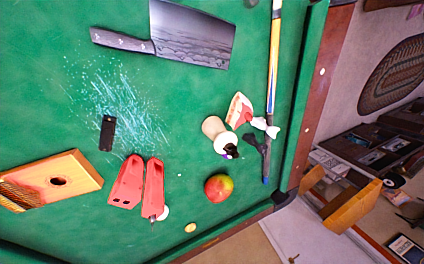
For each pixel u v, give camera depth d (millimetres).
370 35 1554
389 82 2205
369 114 2506
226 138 326
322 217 1369
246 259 1600
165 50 297
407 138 2087
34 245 421
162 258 688
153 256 707
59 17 230
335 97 1877
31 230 394
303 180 1672
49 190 331
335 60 451
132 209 497
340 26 394
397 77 2223
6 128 272
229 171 597
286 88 488
